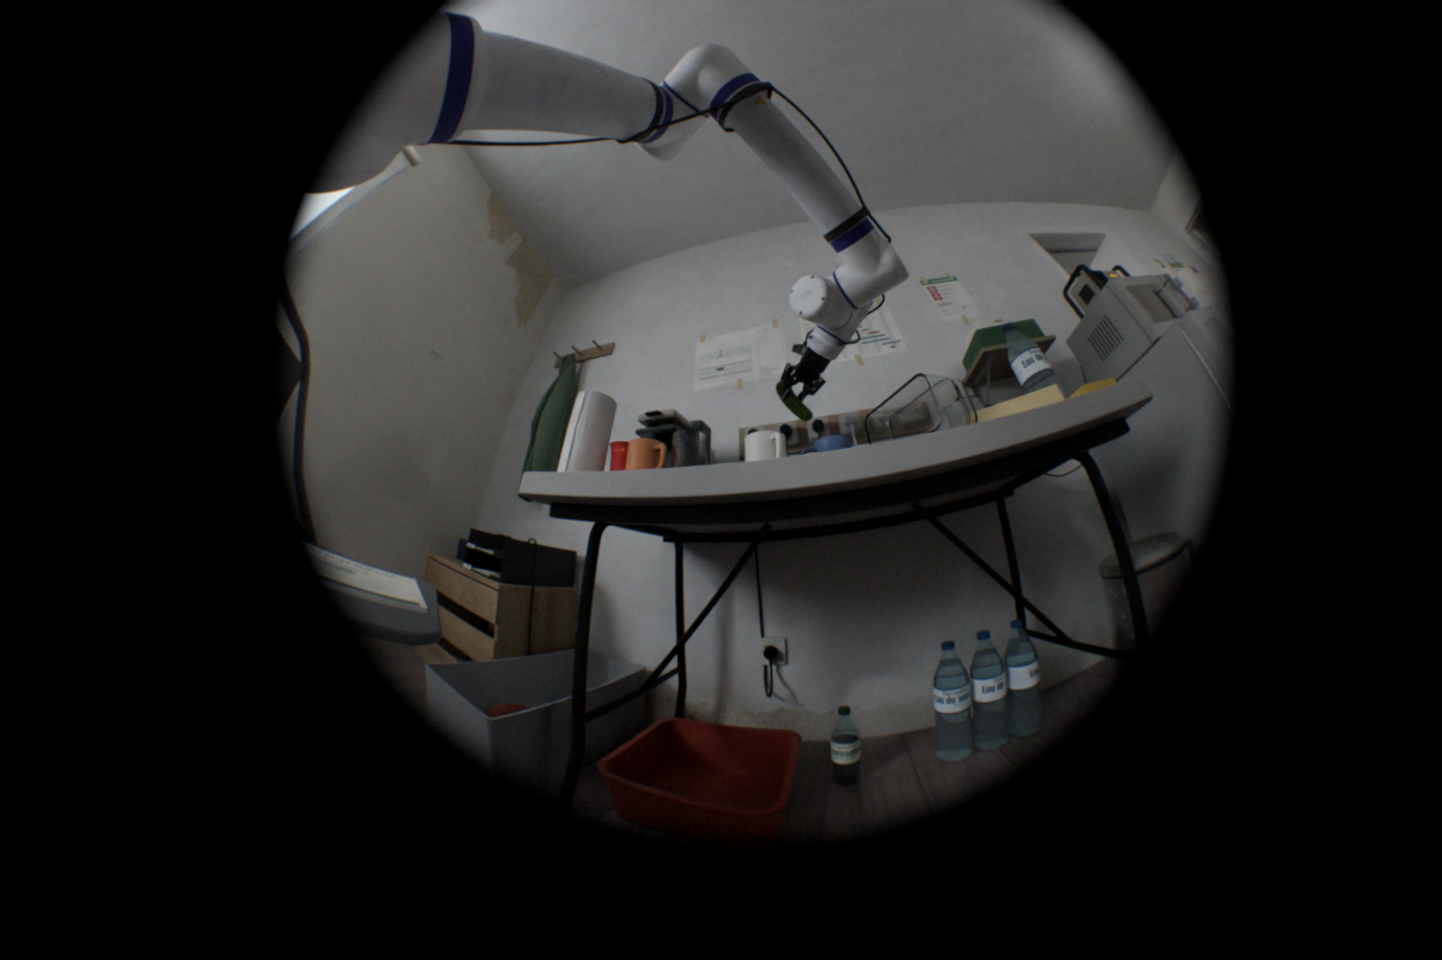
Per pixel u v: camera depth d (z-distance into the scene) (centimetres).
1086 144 104.2
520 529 106.0
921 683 50.5
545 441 114.2
